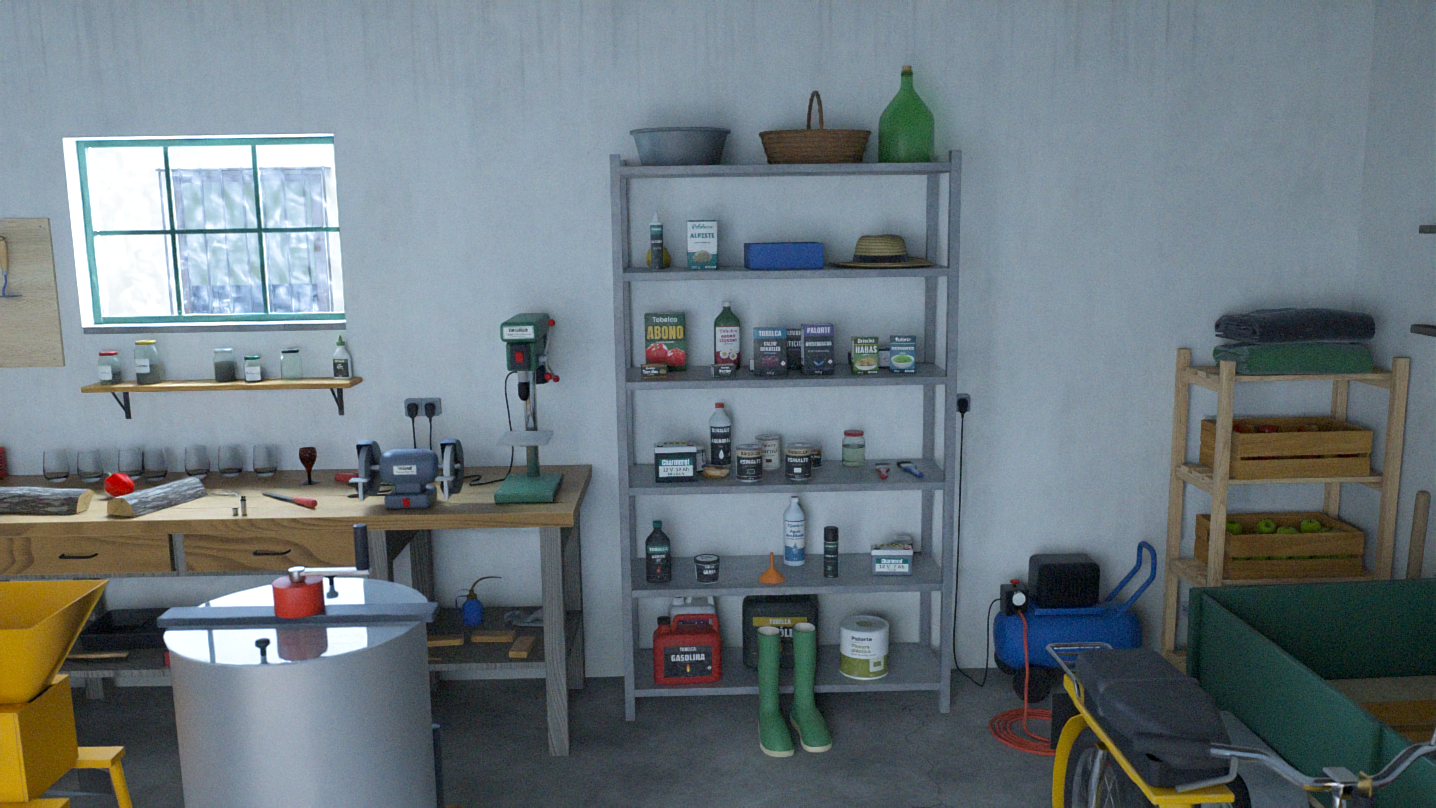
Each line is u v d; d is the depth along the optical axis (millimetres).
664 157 3960
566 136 4274
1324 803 2740
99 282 4420
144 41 4181
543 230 4330
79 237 4335
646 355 4258
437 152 4273
